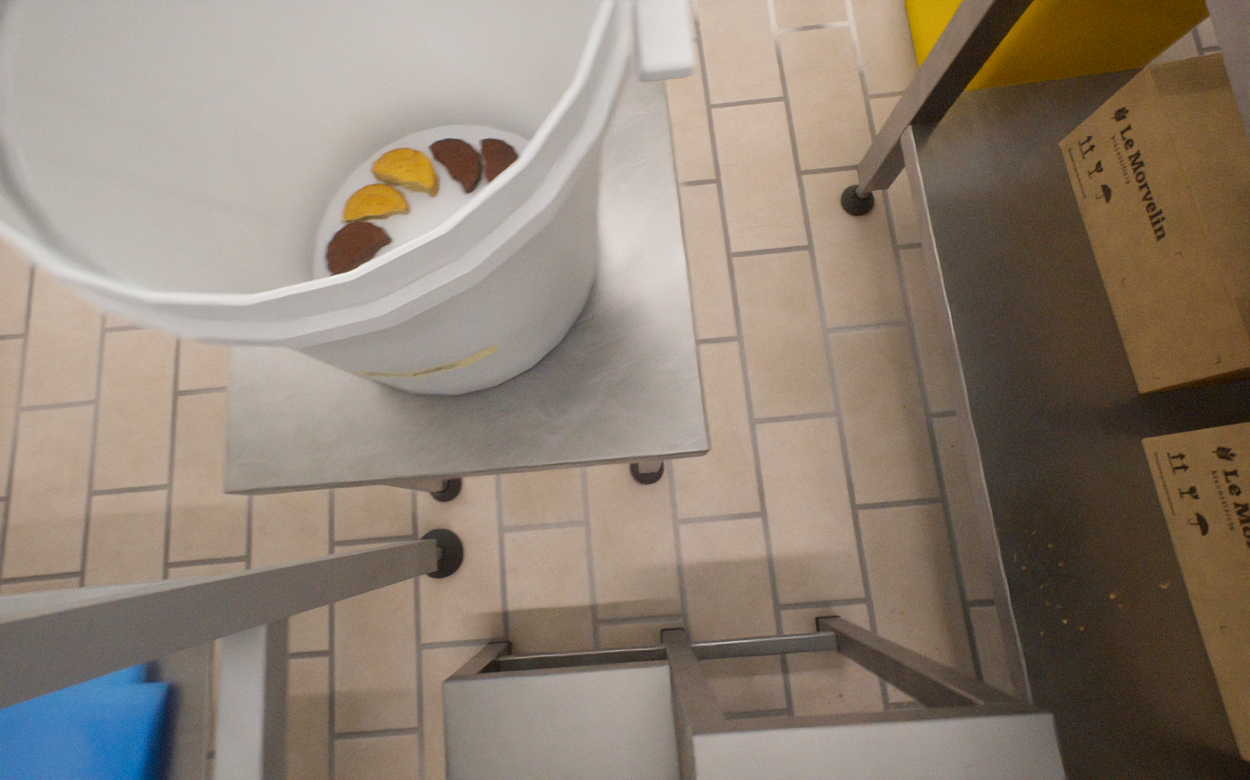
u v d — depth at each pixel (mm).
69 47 320
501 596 952
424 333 312
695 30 1124
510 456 489
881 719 462
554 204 254
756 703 901
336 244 513
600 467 981
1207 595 655
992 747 447
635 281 511
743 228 1044
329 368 512
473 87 501
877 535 936
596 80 249
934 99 758
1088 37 856
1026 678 671
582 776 678
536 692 697
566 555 958
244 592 505
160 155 374
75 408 1054
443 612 952
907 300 1003
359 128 515
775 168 1062
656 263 513
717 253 1038
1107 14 816
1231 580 628
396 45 461
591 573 950
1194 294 639
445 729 696
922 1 1042
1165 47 897
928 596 915
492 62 467
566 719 690
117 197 332
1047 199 773
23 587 1000
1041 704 665
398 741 920
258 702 512
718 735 460
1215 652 655
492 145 522
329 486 507
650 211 522
